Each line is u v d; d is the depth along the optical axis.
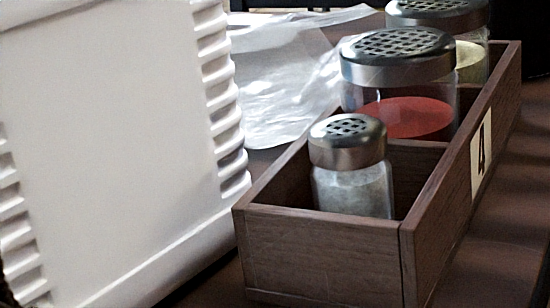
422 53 0.414
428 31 0.446
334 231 0.354
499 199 0.455
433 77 0.415
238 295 0.404
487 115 0.450
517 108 0.540
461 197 0.410
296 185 0.425
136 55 0.350
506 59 0.503
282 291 0.385
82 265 0.346
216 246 0.415
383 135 0.370
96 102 0.336
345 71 0.432
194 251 0.401
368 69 0.416
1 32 0.295
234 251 0.443
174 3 0.363
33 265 0.325
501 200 0.453
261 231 0.373
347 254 0.357
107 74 0.339
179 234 0.391
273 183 0.400
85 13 0.324
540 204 0.444
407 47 0.426
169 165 0.378
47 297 0.335
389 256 0.347
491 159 0.473
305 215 0.359
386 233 0.342
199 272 0.416
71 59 0.323
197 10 0.375
